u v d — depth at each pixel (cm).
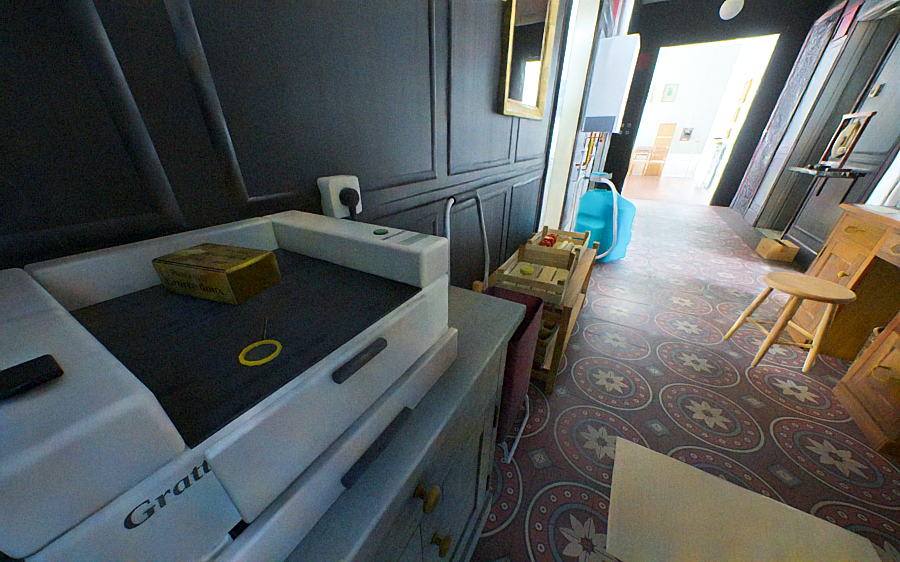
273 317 29.3
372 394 29.5
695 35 469.1
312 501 24.7
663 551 88.3
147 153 37.3
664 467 110.8
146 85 36.2
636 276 264.5
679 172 934.6
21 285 25.0
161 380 21.7
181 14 36.9
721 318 203.3
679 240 357.6
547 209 307.5
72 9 30.2
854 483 106.3
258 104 47.0
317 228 41.1
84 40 31.3
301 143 54.4
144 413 14.7
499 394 71.3
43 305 22.1
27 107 29.7
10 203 30.1
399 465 31.5
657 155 925.6
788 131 392.1
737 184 513.4
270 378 21.9
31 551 12.5
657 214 478.5
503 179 143.1
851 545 89.7
